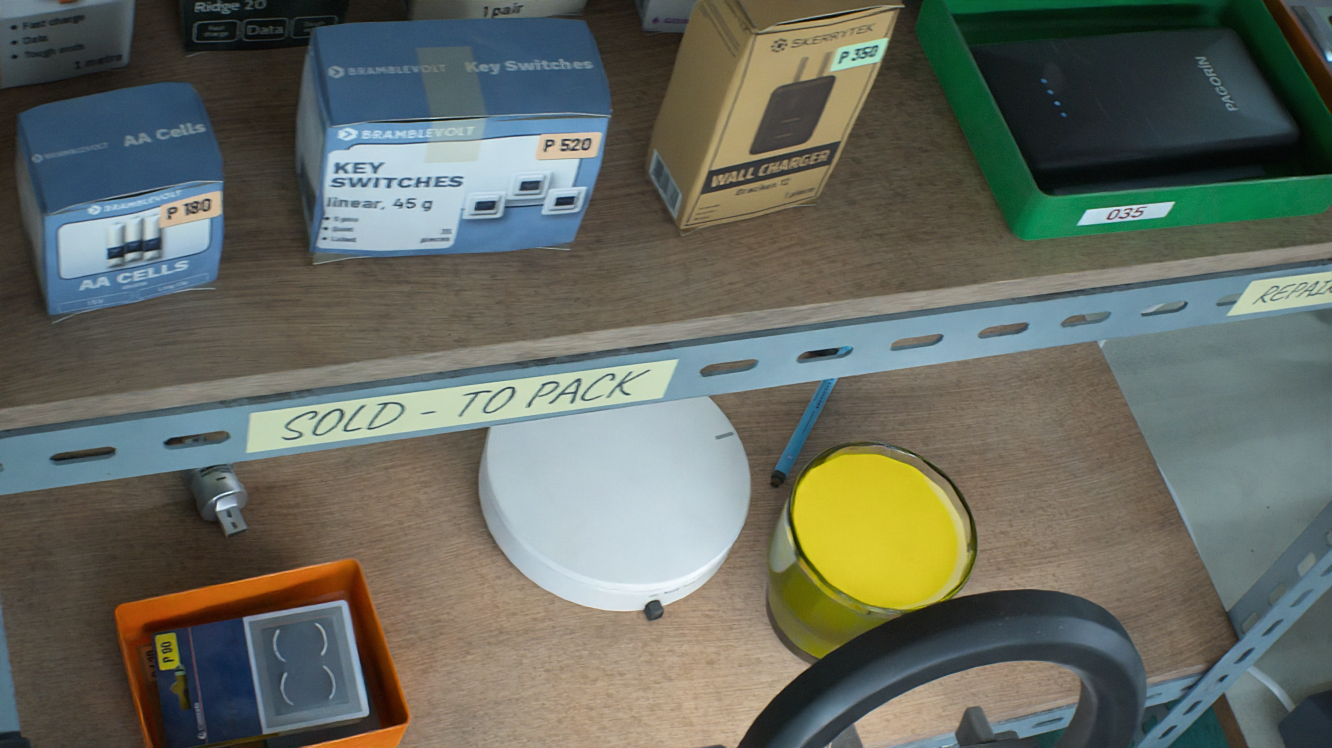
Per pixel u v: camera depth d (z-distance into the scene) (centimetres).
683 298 66.9
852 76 64.8
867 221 70.9
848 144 72.9
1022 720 115.9
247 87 67.9
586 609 112.0
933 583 106.6
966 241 71.5
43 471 61.4
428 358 63.4
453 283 65.0
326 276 64.0
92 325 60.8
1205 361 153.5
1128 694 87.1
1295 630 140.3
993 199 73.0
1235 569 142.2
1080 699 90.4
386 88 60.0
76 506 108.1
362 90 59.7
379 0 71.7
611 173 69.4
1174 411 149.7
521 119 60.8
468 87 60.7
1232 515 145.1
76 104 58.6
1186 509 144.4
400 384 63.7
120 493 109.2
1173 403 150.1
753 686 111.6
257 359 61.6
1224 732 136.2
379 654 105.1
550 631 110.7
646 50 73.3
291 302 63.1
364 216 63.0
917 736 112.7
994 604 82.2
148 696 102.4
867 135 73.4
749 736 84.6
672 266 67.6
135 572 106.7
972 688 114.8
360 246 64.2
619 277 66.8
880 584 105.8
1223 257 74.5
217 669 102.4
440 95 60.3
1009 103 73.6
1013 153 70.8
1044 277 71.4
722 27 61.8
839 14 61.9
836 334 69.7
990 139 72.3
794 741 82.6
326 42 60.5
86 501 108.4
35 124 57.9
